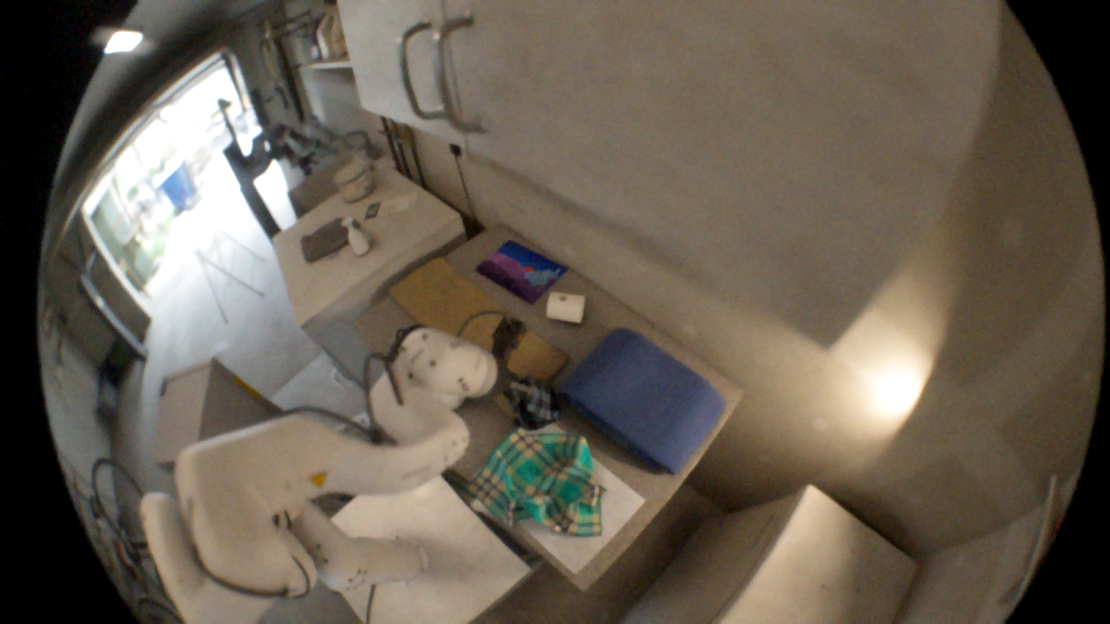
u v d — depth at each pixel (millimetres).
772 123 155
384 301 969
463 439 367
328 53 908
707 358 837
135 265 2232
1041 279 132
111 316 1180
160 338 1916
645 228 284
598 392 719
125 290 1568
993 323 239
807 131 142
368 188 1233
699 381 739
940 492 408
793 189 171
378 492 280
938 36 50
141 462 1074
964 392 318
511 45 243
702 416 703
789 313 225
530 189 937
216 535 112
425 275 1015
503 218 1154
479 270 1035
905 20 60
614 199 288
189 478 128
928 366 374
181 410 723
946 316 316
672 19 150
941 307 319
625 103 216
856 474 626
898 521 552
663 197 250
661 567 1217
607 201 296
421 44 320
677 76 176
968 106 59
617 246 831
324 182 1738
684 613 673
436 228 1081
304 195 1671
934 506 431
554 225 966
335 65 767
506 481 632
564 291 980
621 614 1090
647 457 673
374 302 1037
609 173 273
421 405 363
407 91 329
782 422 753
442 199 1450
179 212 3630
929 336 355
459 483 994
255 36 1706
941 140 84
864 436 559
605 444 717
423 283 996
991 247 209
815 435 683
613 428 683
